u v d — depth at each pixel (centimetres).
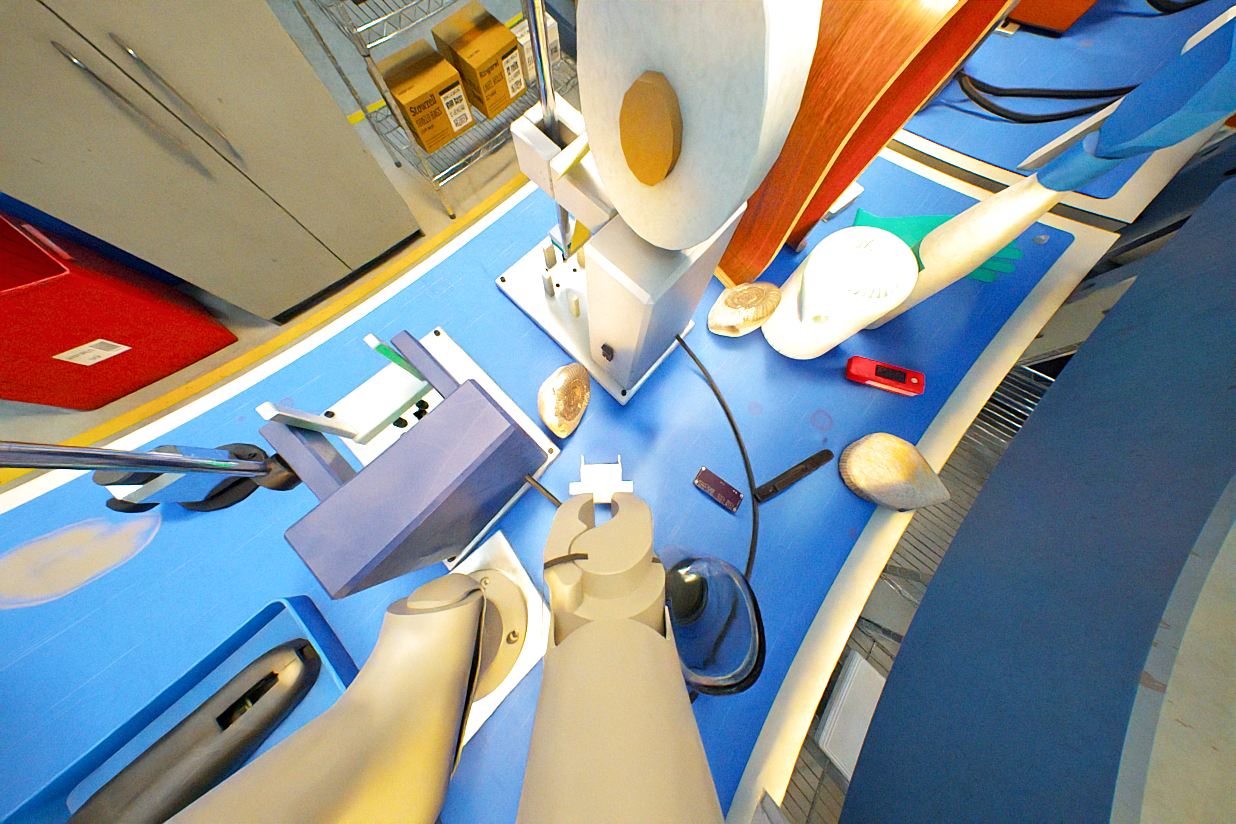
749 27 12.0
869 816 23.3
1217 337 29.6
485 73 144.7
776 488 36.1
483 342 43.2
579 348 42.2
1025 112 57.6
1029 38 62.1
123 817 26.8
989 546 27.8
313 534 19.9
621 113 16.5
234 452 37.4
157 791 27.2
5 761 31.2
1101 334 35.8
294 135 109.6
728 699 32.1
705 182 16.4
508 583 32.5
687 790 8.5
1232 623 20.7
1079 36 61.7
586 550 15.9
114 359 120.7
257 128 104.7
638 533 17.4
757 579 35.4
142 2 88.1
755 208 40.0
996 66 60.7
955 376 43.8
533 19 22.2
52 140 91.1
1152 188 52.9
